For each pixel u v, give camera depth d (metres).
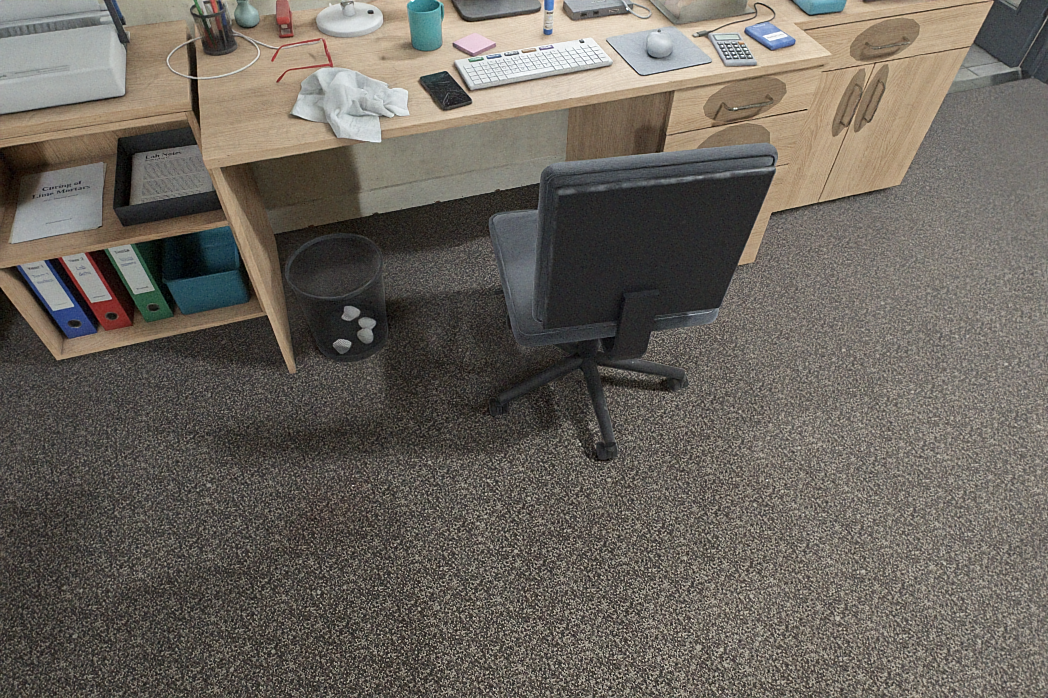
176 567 1.634
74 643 1.522
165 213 1.810
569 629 1.551
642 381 2.004
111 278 1.954
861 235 2.429
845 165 2.383
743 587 1.617
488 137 2.408
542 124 2.438
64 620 1.553
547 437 1.878
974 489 1.788
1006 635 1.552
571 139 2.405
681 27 1.824
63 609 1.569
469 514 1.729
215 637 1.533
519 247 1.668
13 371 2.005
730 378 2.014
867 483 1.797
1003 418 1.933
